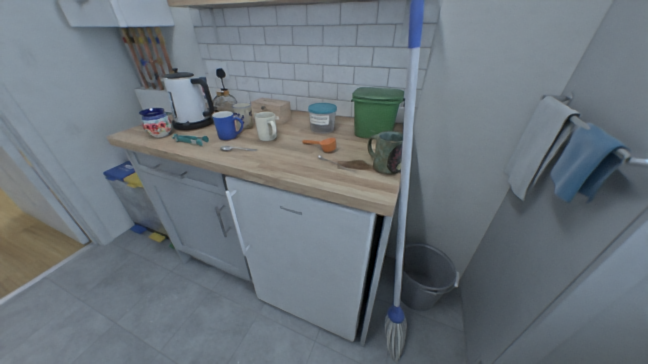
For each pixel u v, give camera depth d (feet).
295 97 4.058
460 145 3.410
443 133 3.419
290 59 3.749
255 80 4.202
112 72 4.978
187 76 3.221
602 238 1.769
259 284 3.909
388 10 2.934
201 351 3.694
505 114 3.013
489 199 3.638
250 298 4.390
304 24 3.405
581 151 1.831
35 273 4.926
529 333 2.332
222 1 3.133
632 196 1.619
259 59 3.964
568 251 2.064
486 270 3.574
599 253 1.766
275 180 2.385
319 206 2.414
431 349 3.671
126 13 3.593
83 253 5.334
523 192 2.597
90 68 4.646
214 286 4.604
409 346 3.708
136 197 5.108
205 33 4.125
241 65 4.162
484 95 2.999
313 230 2.647
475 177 3.554
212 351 3.691
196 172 3.148
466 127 3.262
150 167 3.280
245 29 3.799
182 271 4.897
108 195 5.384
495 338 2.911
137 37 4.523
